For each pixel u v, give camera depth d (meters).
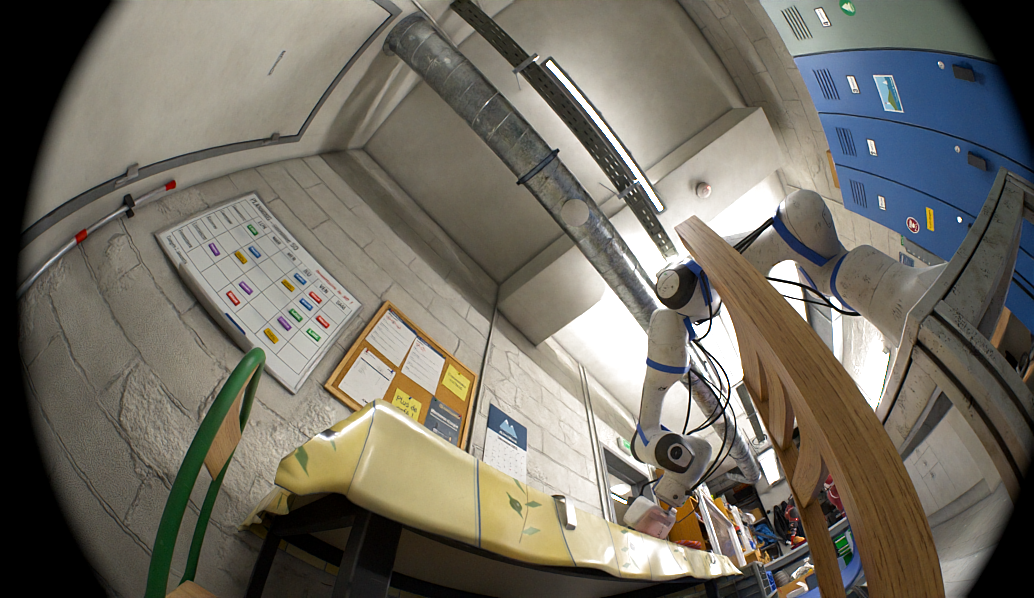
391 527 0.198
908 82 0.292
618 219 2.032
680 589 0.655
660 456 0.613
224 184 0.825
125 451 0.190
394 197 2.075
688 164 1.824
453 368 1.527
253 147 0.900
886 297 0.243
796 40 0.672
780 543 3.266
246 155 0.898
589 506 1.680
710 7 1.324
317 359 0.909
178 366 0.452
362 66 1.141
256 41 0.467
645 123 2.028
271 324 0.812
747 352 0.438
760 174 1.817
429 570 0.515
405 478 0.195
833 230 0.368
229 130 0.681
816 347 0.147
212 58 0.356
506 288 2.501
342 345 1.057
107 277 0.265
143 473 0.215
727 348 2.192
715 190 1.904
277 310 0.860
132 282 0.361
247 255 0.829
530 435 1.715
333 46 0.830
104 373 0.202
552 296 2.325
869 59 0.399
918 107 0.313
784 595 1.856
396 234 1.832
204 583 0.190
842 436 0.101
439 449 0.242
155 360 0.384
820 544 0.213
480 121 1.355
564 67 1.830
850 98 0.629
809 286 0.459
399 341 1.323
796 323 0.170
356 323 1.182
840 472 0.092
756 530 3.743
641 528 0.554
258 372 0.342
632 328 2.953
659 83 1.859
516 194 2.318
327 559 0.465
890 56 0.296
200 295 0.578
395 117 1.971
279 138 1.038
